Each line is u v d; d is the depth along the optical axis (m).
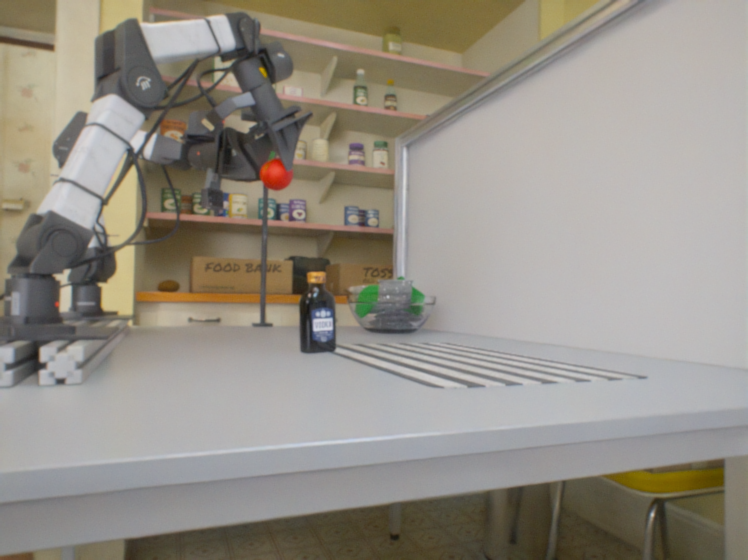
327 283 2.300
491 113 1.479
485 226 1.490
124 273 1.713
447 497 2.332
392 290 1.432
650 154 0.990
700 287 0.890
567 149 1.195
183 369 0.705
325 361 0.822
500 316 1.412
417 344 1.141
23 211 3.692
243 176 1.068
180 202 2.208
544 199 1.262
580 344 1.140
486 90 1.432
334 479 0.374
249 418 0.428
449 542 1.901
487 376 0.676
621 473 1.309
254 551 1.807
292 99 2.296
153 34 0.825
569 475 0.450
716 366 0.851
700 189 0.895
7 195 3.661
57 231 0.712
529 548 1.753
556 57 1.226
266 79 1.000
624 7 1.014
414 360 0.840
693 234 0.905
